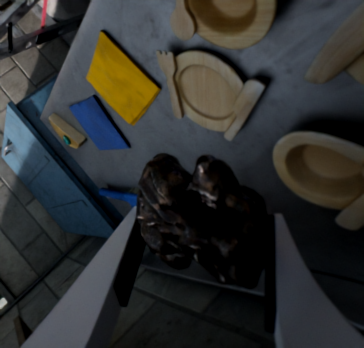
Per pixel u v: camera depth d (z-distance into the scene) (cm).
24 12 144.3
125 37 52.5
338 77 30.2
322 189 36.8
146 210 9.2
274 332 7.2
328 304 6.5
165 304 84.3
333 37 27.0
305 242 47.7
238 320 59.2
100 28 56.0
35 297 175.7
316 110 33.7
